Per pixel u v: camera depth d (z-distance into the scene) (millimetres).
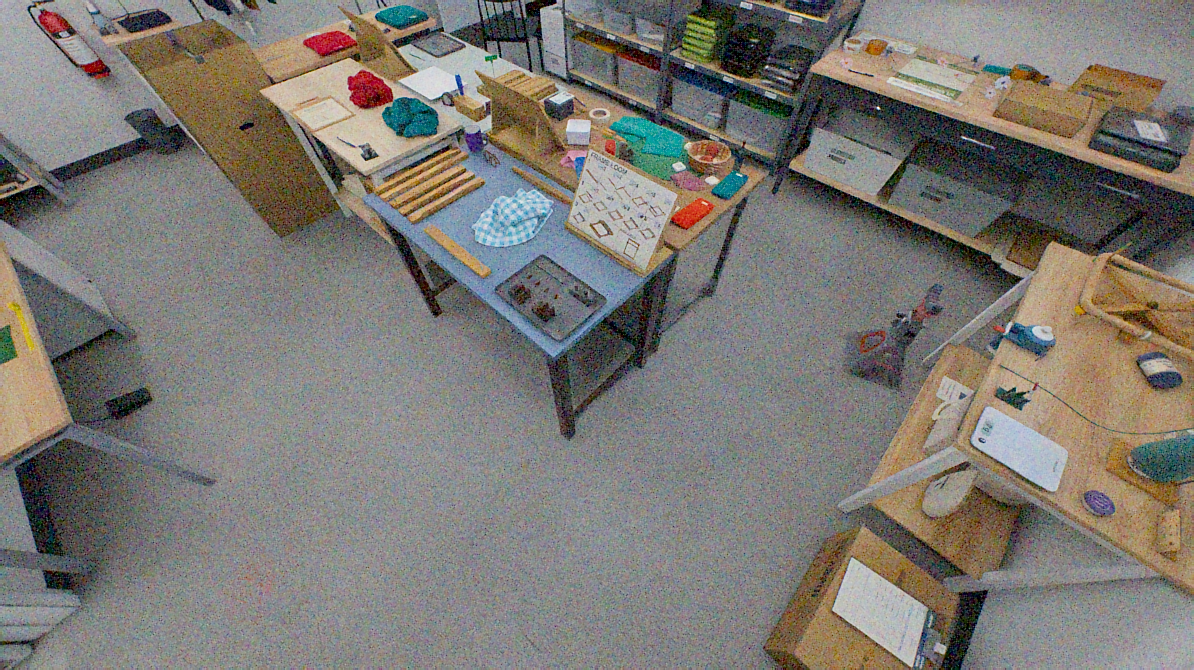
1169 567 1050
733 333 2510
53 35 2955
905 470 1535
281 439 2168
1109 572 1193
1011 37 2387
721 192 1863
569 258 1675
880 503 1746
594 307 1528
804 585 1717
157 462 1779
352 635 1693
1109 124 1990
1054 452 1200
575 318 1501
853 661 1380
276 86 2443
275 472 2072
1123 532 1096
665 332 2521
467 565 1830
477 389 2319
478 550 1863
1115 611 1200
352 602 1758
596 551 1855
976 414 1288
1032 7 2271
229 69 2338
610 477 2037
